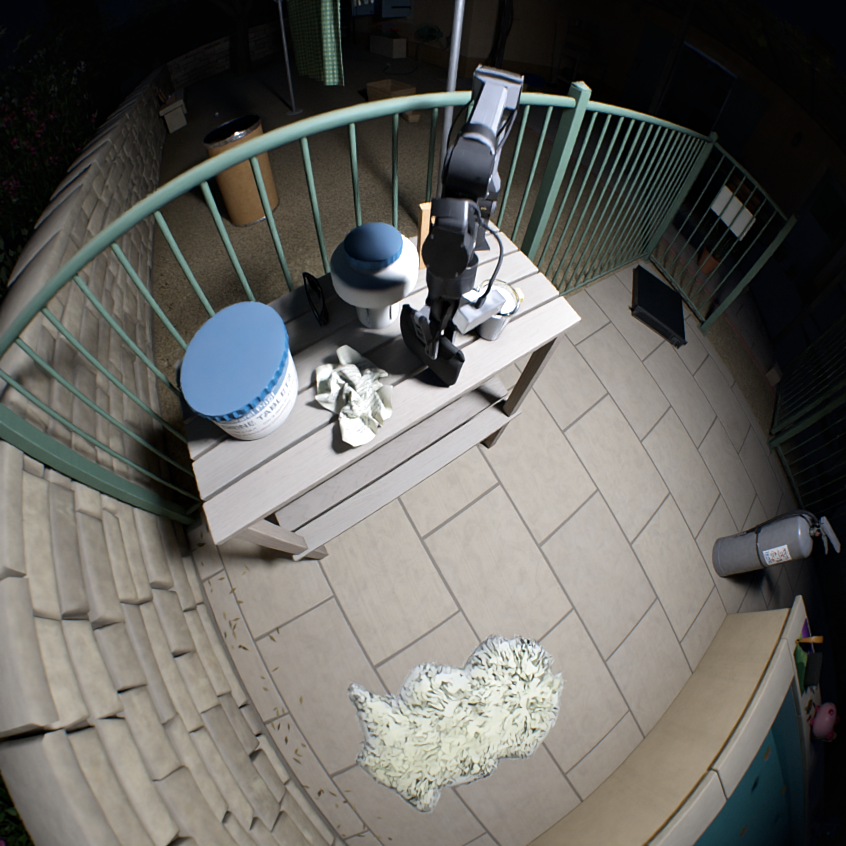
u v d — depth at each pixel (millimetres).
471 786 876
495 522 1300
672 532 1293
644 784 667
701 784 447
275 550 1207
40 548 384
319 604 1145
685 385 1636
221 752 634
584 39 3479
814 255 2293
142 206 349
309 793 824
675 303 1795
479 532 1283
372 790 856
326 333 655
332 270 535
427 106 507
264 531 627
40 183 1625
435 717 957
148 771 361
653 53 2911
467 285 435
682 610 1142
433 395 612
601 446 1448
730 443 1503
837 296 1865
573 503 1340
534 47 3522
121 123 1336
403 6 3315
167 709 550
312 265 1791
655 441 1475
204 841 315
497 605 1176
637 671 1045
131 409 1099
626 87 3930
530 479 1374
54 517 473
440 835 770
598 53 3820
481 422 1128
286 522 967
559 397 1535
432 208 320
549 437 1451
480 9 2710
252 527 569
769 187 2541
